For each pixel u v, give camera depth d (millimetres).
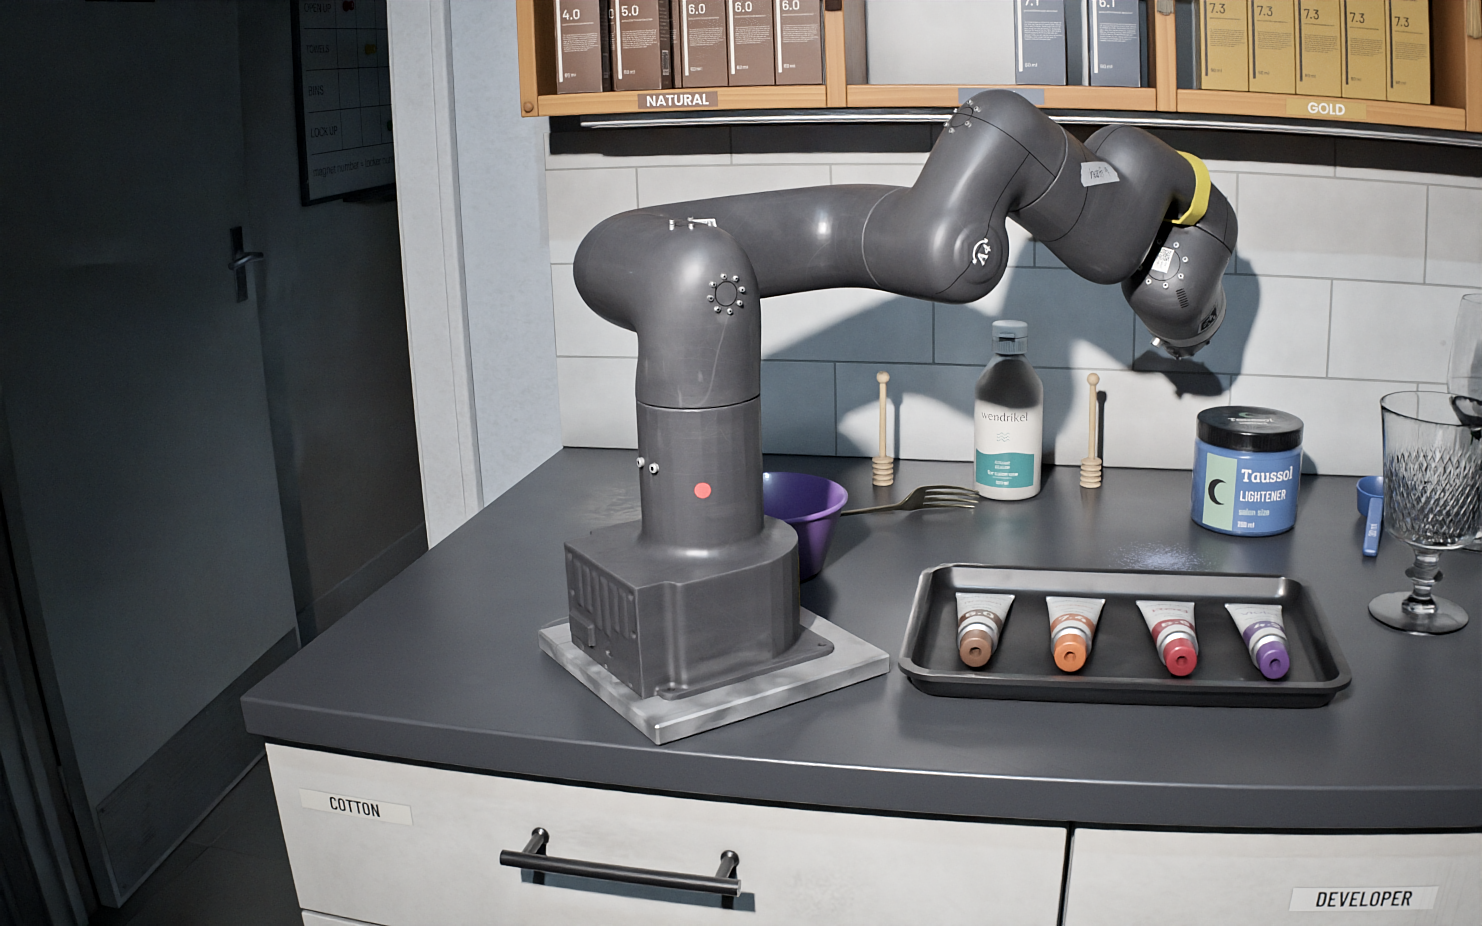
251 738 2567
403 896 896
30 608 1902
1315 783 698
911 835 783
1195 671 844
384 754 843
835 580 1044
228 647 2490
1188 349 1122
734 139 1307
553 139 1352
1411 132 1048
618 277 836
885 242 921
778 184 1310
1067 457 1314
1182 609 914
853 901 806
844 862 800
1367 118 1034
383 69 3415
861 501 1231
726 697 820
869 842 792
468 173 1393
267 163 2947
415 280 1427
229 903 2109
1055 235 955
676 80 1237
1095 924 771
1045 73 1109
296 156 3067
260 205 2933
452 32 1353
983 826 770
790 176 1304
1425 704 774
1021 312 1286
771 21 1200
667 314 800
